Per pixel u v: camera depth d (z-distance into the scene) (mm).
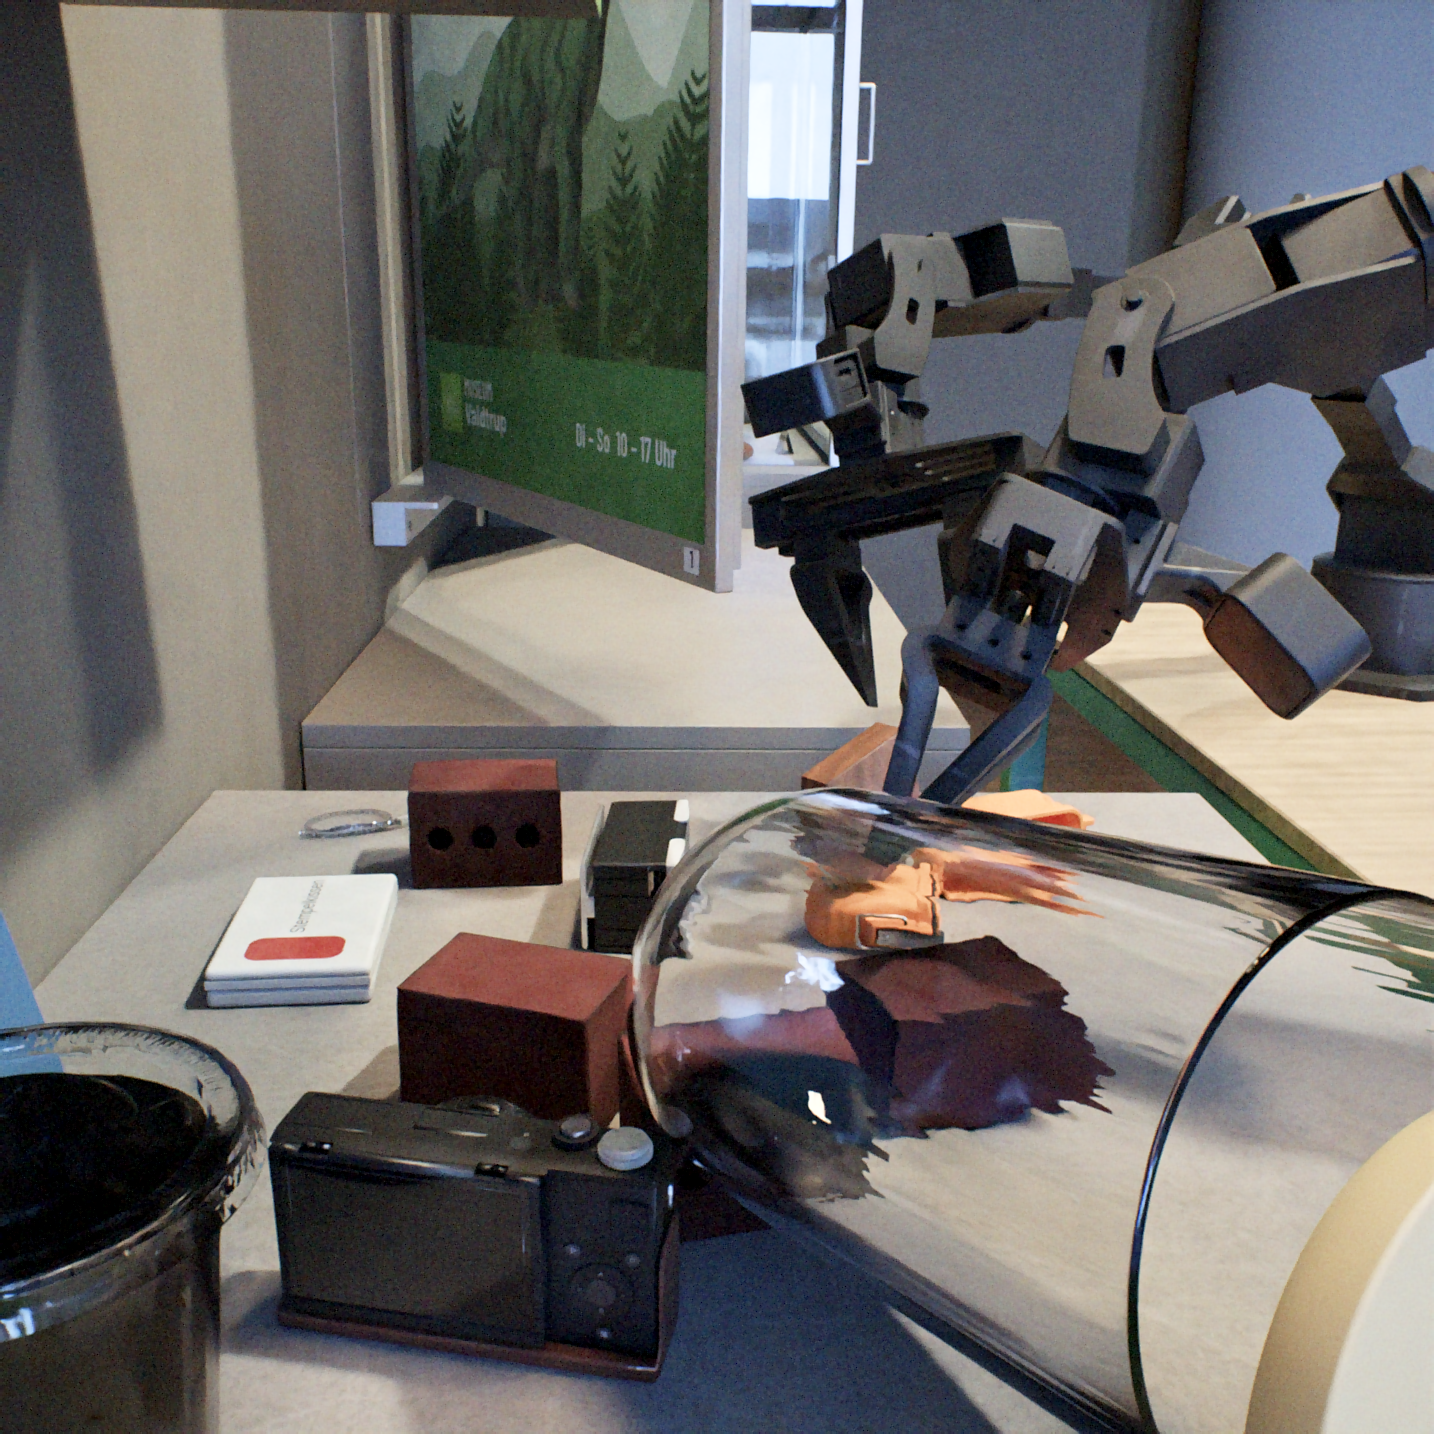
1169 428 499
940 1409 390
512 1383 397
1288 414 4187
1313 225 508
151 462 753
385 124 1359
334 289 1157
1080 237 4316
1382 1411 246
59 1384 264
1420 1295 253
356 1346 410
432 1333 406
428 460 1317
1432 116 3898
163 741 773
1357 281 491
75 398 657
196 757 827
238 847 766
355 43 1230
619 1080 486
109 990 611
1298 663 474
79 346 661
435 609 1420
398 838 783
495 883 721
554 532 1098
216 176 858
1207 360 515
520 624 1364
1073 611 515
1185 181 4464
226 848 765
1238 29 4088
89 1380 268
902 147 4221
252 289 932
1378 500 1109
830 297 747
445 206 1194
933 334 776
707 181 840
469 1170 386
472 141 1127
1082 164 4255
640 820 691
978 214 4285
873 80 4164
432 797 704
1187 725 978
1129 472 499
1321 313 502
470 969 524
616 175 934
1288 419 4190
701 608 1445
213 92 852
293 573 1036
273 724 986
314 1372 400
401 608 1422
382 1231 397
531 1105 505
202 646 836
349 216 1210
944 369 4415
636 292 933
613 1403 390
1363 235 498
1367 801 837
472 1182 386
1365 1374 246
